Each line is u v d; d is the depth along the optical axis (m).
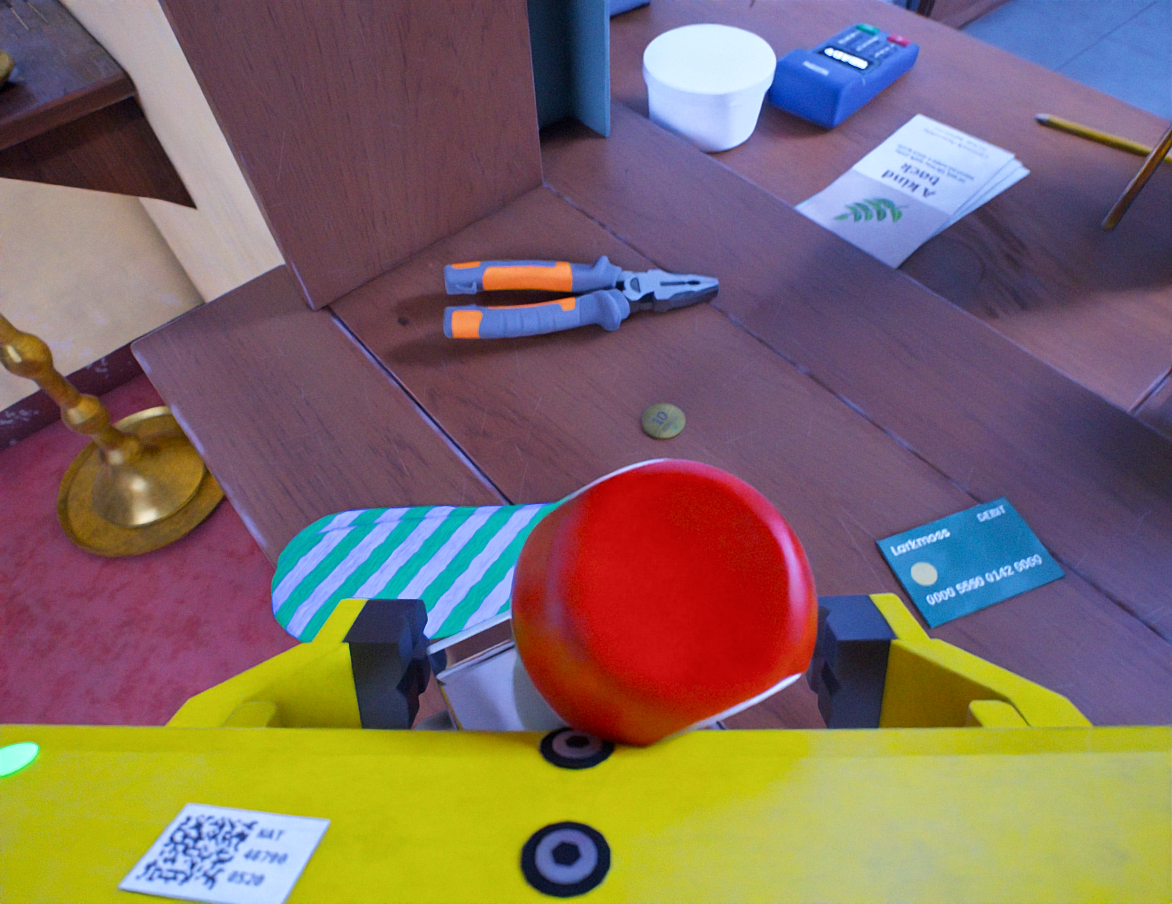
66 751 0.079
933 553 0.393
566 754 0.076
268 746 0.080
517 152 0.545
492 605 0.385
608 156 0.605
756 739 0.079
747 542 0.082
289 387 0.479
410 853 0.065
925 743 0.077
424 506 0.423
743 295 0.509
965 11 2.360
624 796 0.071
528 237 0.552
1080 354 0.526
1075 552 0.392
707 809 0.069
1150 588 0.379
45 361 1.260
